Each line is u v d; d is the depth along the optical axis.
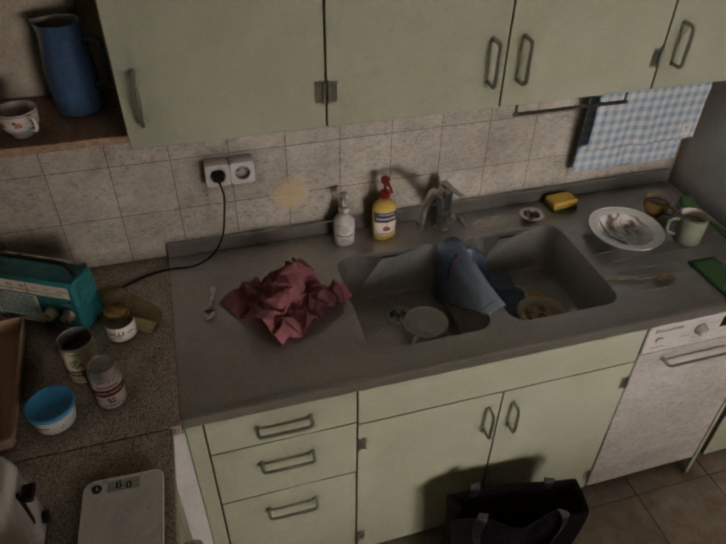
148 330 1.568
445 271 1.836
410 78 1.335
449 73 1.354
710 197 2.023
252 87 1.251
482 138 1.866
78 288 1.496
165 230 1.755
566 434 1.900
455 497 1.767
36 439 1.323
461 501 1.791
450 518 1.817
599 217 1.928
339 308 1.648
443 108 1.402
